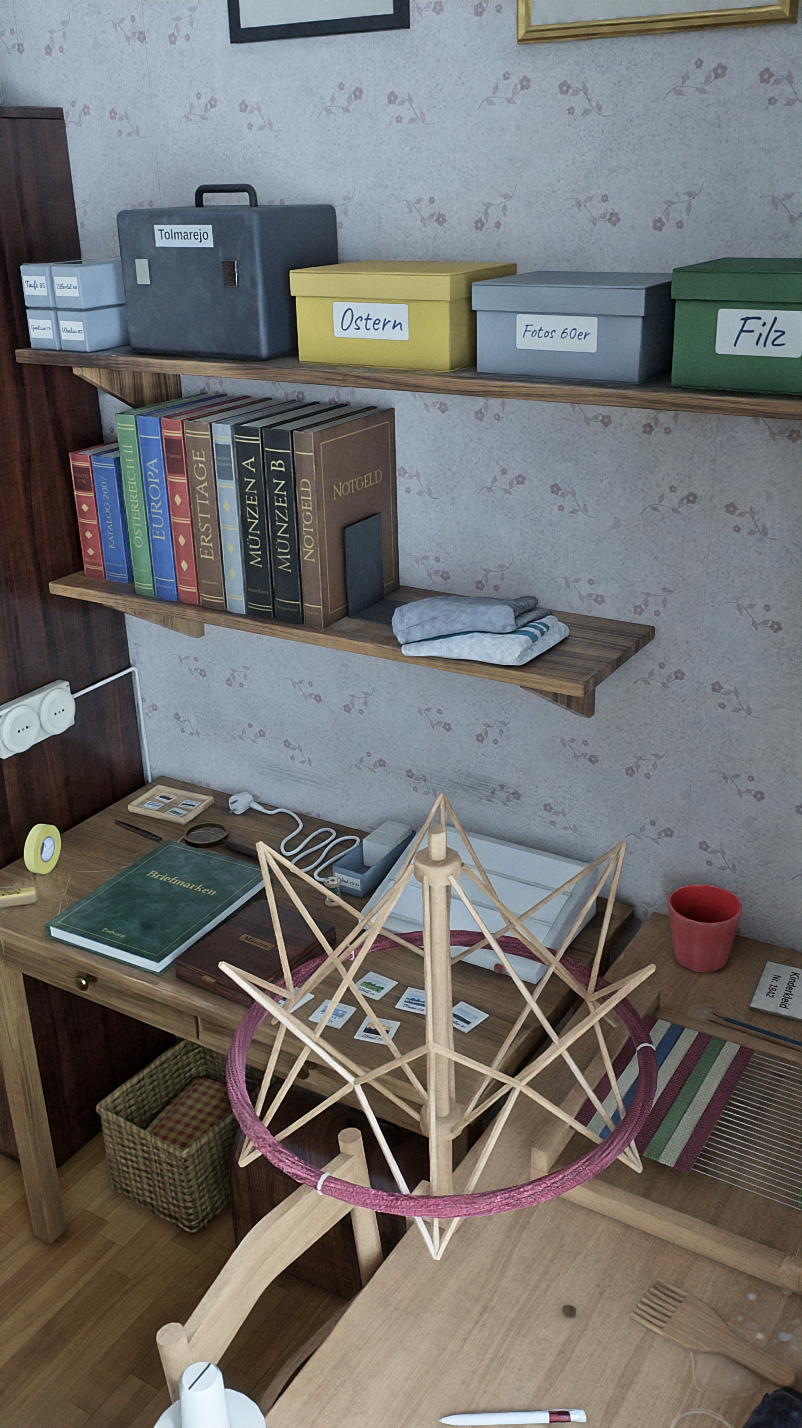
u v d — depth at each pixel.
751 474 1.694
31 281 1.917
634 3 1.548
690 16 1.518
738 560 1.746
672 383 1.482
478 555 1.962
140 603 2.021
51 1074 2.464
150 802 2.383
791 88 1.503
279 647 2.247
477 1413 1.204
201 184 1.985
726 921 1.799
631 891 2.038
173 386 2.133
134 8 1.934
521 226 1.737
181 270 1.782
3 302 2.018
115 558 2.093
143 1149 2.364
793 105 1.508
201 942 1.896
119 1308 2.234
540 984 1.365
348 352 1.698
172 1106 2.525
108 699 2.402
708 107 1.558
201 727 2.425
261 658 2.279
